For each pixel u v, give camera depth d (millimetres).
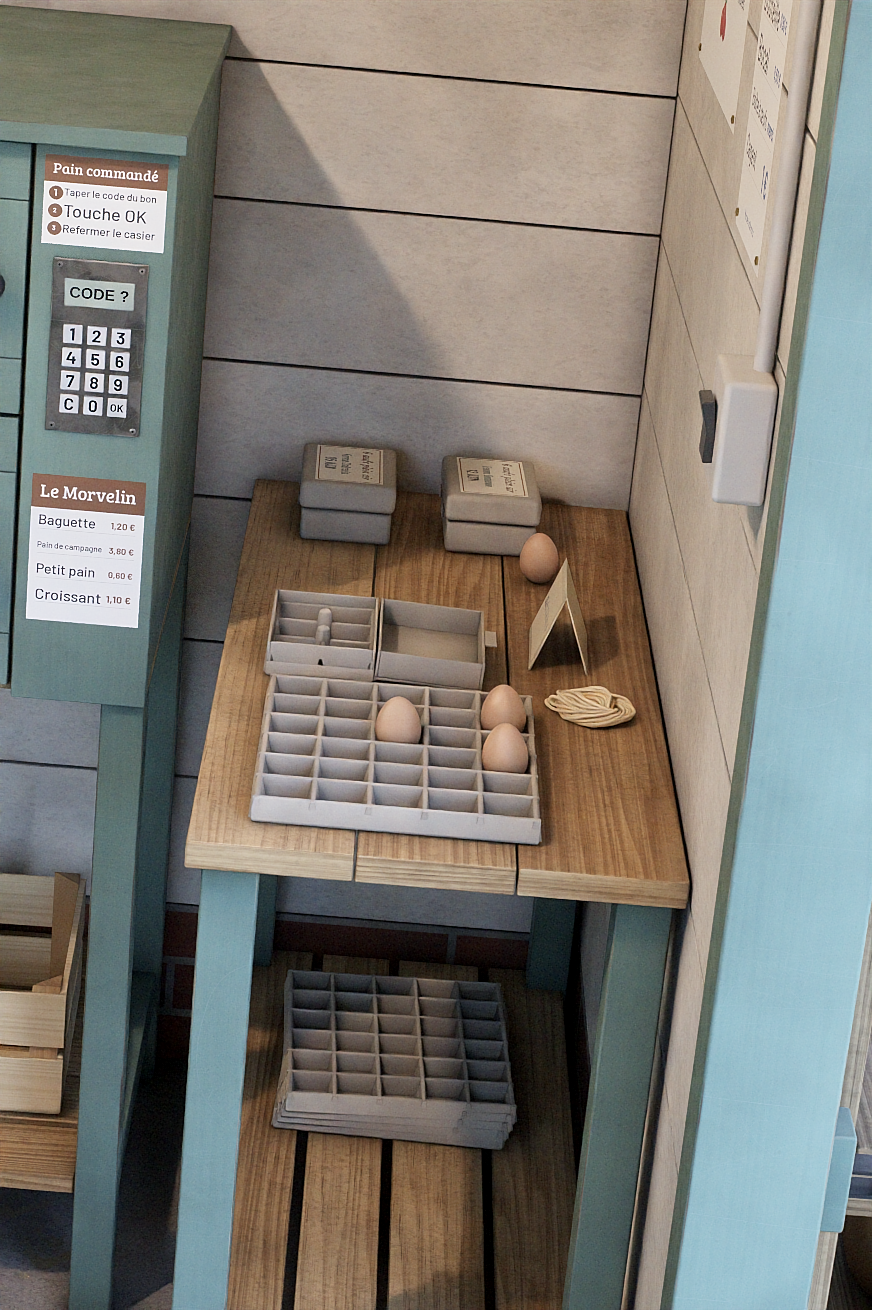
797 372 2268
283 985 3752
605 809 2822
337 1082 3447
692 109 3300
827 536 2304
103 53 3226
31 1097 3402
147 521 3026
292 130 3507
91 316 2951
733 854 2398
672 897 2694
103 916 3186
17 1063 3387
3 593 3053
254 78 3486
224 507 3664
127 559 3039
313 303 3577
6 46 3216
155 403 2984
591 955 3655
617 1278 2852
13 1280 3416
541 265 3561
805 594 2320
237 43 3472
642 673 3156
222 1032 2764
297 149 3514
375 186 3529
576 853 2725
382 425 3628
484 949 3865
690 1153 2500
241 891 2716
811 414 2271
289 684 2994
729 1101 2471
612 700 3035
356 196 3533
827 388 2264
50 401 2980
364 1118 3413
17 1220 3533
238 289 3572
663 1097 2782
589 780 2882
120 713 3107
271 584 3307
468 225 3545
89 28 3359
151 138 2873
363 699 2997
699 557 2873
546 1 3455
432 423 3626
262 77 3486
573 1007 3840
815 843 2392
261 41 3472
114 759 3125
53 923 3652
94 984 3214
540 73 3483
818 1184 2497
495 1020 3634
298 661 3049
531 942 3786
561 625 3268
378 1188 3328
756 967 2429
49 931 3859
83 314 2950
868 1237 3240
